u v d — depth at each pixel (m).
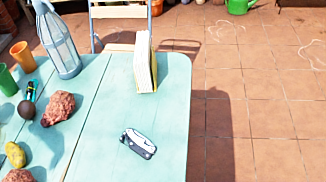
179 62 0.781
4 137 0.665
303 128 1.340
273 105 1.491
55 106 0.644
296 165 1.198
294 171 1.178
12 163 0.567
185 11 2.448
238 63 1.806
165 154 0.563
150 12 1.179
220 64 1.826
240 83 1.663
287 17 2.148
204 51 1.959
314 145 1.255
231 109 1.523
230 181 1.207
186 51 1.991
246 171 1.228
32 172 0.572
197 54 1.945
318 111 1.401
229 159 1.293
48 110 0.654
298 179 1.146
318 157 1.204
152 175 0.531
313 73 1.623
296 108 1.445
